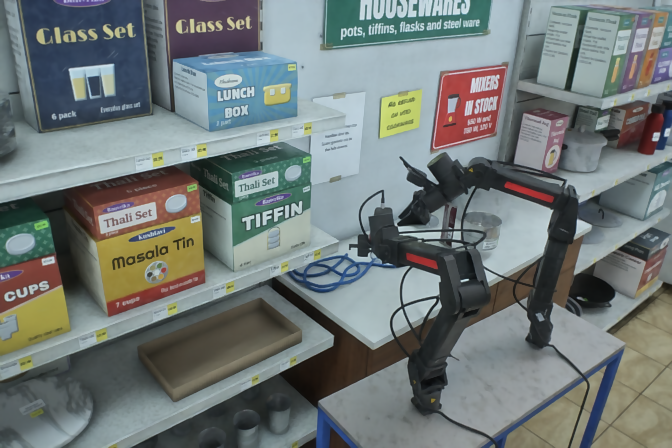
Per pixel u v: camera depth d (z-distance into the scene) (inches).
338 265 73.19
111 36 44.18
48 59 41.81
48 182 36.76
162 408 51.83
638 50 85.83
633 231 113.20
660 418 97.28
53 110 43.36
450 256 44.57
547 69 88.52
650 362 110.92
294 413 68.98
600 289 121.89
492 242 73.91
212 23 49.32
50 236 39.05
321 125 50.45
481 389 55.80
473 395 55.01
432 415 52.43
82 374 55.27
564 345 62.57
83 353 58.16
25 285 39.01
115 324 43.98
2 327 38.97
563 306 93.41
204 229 53.51
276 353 59.38
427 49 76.95
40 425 47.40
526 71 93.24
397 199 84.50
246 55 50.05
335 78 68.23
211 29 49.46
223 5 49.39
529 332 62.65
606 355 61.25
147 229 43.79
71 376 54.93
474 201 83.97
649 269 121.26
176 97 48.46
